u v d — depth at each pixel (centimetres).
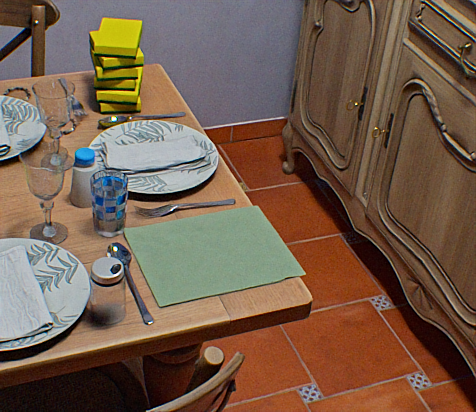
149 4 278.6
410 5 217.8
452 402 230.7
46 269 145.0
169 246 153.4
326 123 272.4
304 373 234.6
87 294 138.7
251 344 241.7
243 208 164.9
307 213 294.1
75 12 270.3
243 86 313.2
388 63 232.5
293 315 146.1
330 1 256.4
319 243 281.4
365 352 243.1
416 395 231.6
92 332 135.2
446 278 221.8
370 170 252.4
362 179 257.2
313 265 272.1
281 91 321.3
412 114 224.7
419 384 235.0
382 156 241.5
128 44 180.6
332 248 279.9
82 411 160.5
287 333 246.6
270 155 321.5
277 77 316.6
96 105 191.5
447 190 215.3
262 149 324.4
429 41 212.7
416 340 248.7
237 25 296.4
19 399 161.5
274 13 299.2
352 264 274.2
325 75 267.5
